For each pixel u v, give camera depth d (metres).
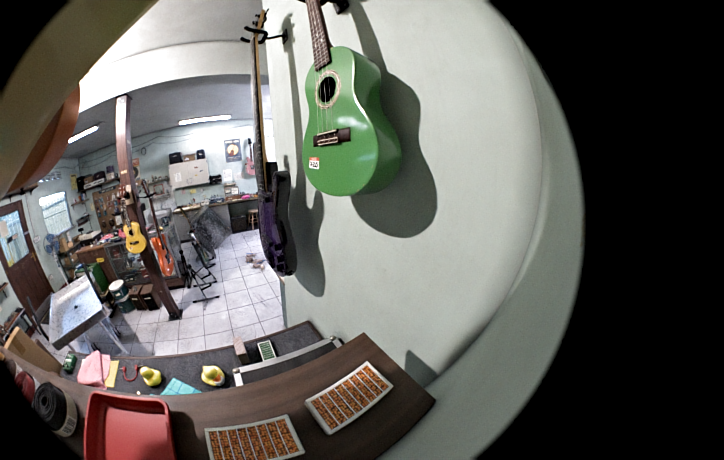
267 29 0.511
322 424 0.093
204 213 3.073
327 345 0.479
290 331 0.697
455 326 0.154
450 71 0.092
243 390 0.153
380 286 0.338
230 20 0.680
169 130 3.294
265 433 0.088
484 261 0.121
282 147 0.697
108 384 0.266
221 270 2.621
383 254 0.323
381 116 0.197
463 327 0.138
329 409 0.110
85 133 1.429
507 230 0.084
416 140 0.202
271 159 4.487
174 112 2.450
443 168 0.171
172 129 3.316
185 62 0.917
